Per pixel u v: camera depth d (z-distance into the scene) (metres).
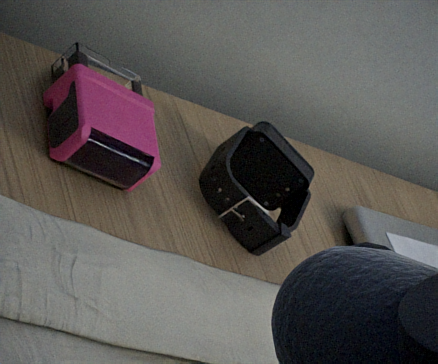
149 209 0.499
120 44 0.567
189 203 0.531
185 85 0.624
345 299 0.117
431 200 0.819
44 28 0.535
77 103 0.456
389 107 0.734
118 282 0.423
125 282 0.426
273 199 0.583
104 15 0.541
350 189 0.706
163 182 0.523
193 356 0.433
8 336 0.376
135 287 0.428
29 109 0.472
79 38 0.551
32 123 0.467
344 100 0.704
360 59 0.663
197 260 0.504
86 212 0.458
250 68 0.631
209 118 0.606
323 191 0.669
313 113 0.706
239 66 0.625
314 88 0.677
